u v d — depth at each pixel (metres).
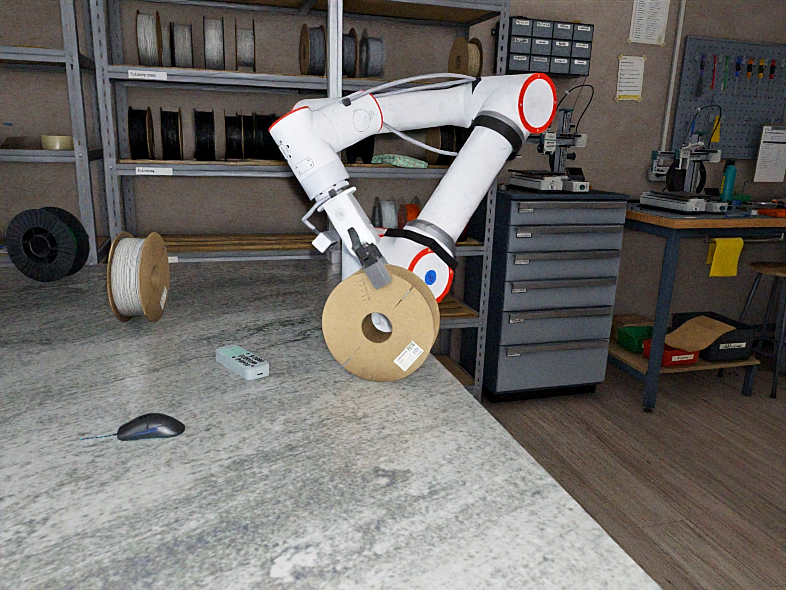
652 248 3.370
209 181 2.620
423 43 2.730
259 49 2.544
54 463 0.783
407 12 2.536
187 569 0.603
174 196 2.595
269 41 2.547
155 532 0.656
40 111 2.377
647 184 3.255
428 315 1.019
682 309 3.540
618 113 3.098
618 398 2.953
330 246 1.025
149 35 2.057
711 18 3.112
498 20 2.801
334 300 1.053
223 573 0.599
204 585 0.583
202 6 2.444
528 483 0.773
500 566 0.622
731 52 3.180
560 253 2.672
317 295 1.623
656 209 2.896
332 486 0.752
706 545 1.893
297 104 1.157
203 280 1.742
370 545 0.647
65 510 0.688
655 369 2.749
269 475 0.771
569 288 2.754
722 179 3.316
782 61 3.282
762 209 2.870
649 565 1.796
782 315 2.989
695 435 2.604
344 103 1.031
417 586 0.590
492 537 0.666
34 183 2.433
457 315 2.683
